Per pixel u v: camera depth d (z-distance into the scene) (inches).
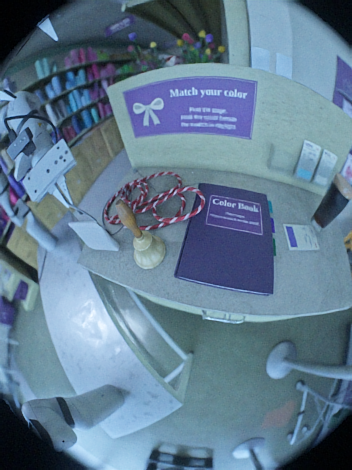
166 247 12.95
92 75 56.93
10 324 24.80
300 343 26.62
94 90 70.82
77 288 17.02
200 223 12.95
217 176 17.56
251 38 4.47
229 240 11.69
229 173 17.72
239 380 25.77
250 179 16.77
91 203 74.83
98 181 87.29
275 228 12.55
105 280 48.29
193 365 30.90
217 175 17.68
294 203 13.95
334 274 8.41
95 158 84.07
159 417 7.28
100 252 13.43
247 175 17.25
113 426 5.30
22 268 43.94
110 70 70.62
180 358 32.50
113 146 99.07
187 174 18.39
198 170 18.65
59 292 16.63
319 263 9.58
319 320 28.11
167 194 15.67
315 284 8.69
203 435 14.27
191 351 32.51
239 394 22.79
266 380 23.32
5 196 8.23
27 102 3.11
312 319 29.51
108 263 12.65
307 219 12.49
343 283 7.45
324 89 8.86
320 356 19.99
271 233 11.46
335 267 8.72
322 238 10.86
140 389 9.62
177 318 39.53
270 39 3.60
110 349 12.40
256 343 31.45
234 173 17.65
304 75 9.75
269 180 16.45
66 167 8.20
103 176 89.70
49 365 24.49
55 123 49.33
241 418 16.61
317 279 8.86
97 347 12.40
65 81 44.91
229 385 25.43
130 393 9.18
